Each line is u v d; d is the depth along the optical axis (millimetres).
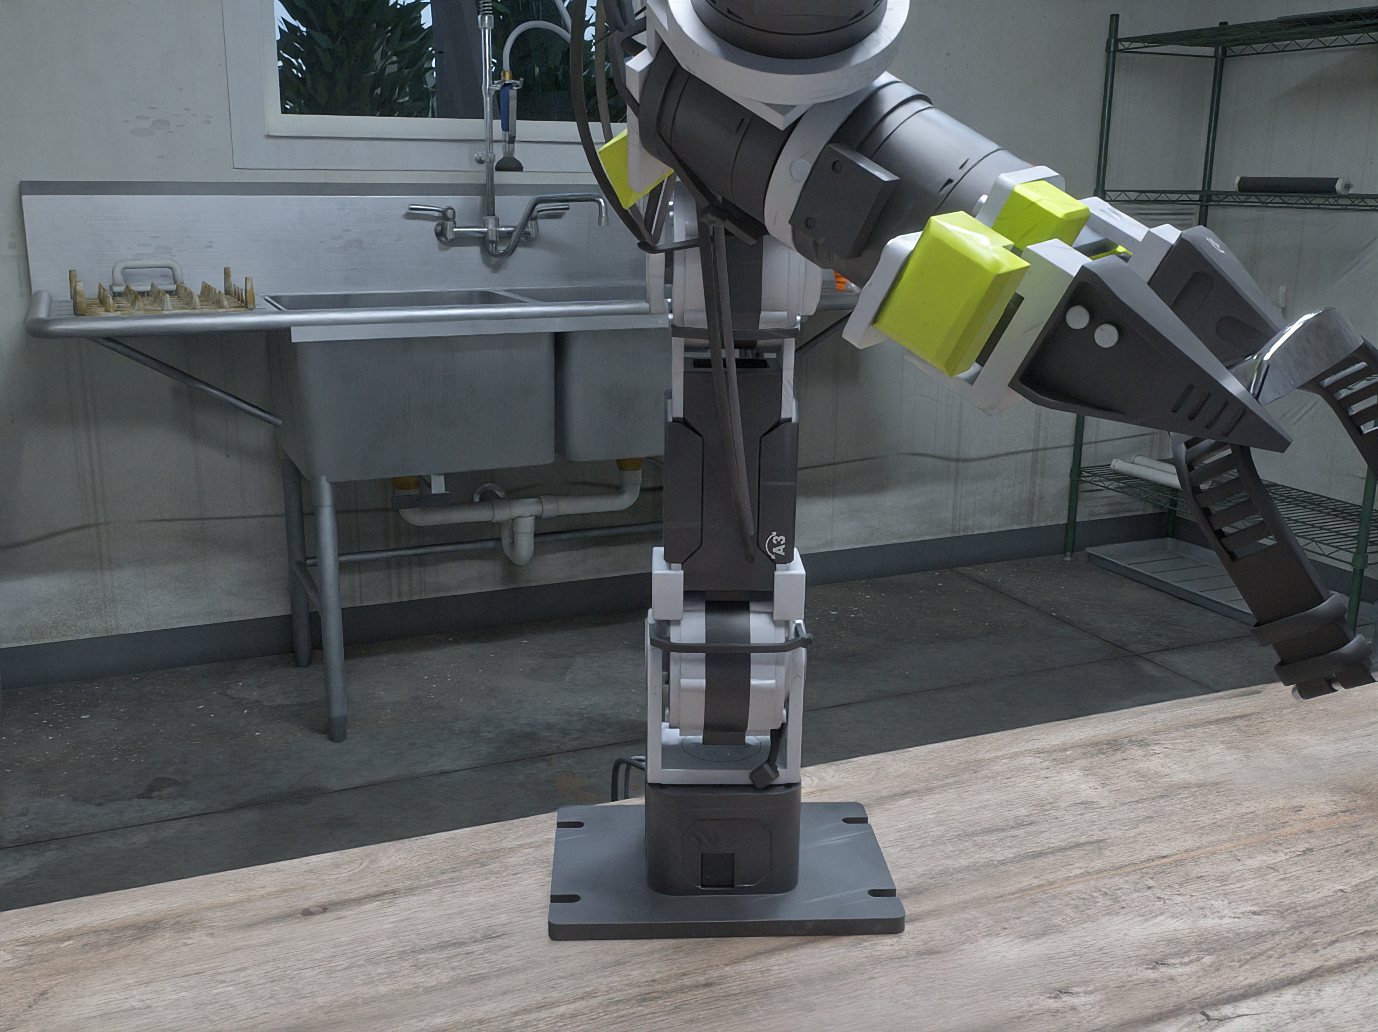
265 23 3080
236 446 3183
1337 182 3298
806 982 632
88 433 3043
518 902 698
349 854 745
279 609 3315
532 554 3224
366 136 3119
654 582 644
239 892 705
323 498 2684
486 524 3485
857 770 857
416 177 3207
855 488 3925
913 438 3968
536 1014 605
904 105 372
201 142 2998
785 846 685
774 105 359
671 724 669
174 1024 596
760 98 356
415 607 3452
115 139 2927
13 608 3065
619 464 3260
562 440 2913
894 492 3985
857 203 358
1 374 2943
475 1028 595
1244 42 3868
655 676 665
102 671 3172
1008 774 853
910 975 638
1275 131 3889
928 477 4023
